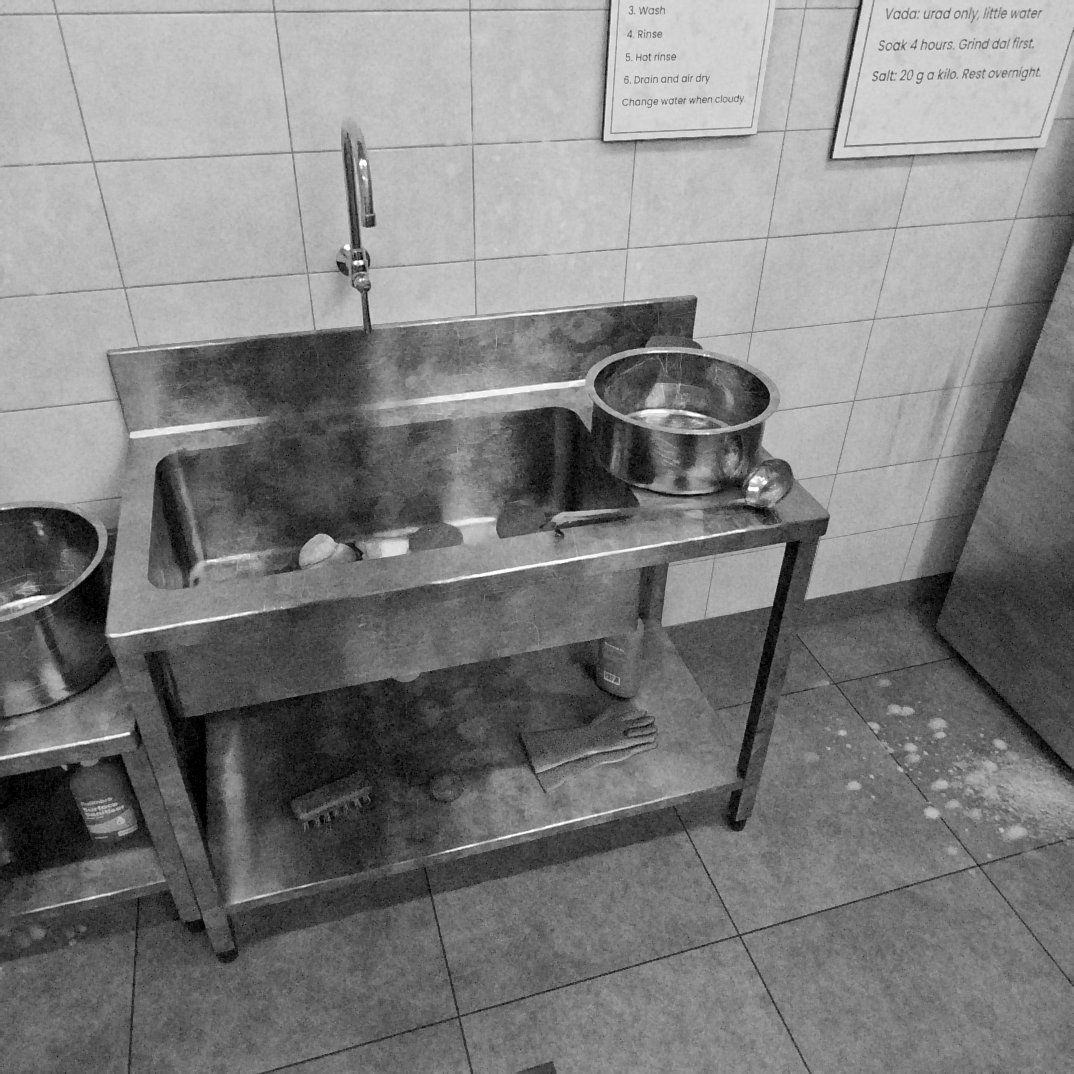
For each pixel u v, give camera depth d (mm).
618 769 1879
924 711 2281
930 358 2122
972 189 1896
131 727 1416
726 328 1911
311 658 1421
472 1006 1653
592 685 2076
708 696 2306
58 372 1563
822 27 1615
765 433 2102
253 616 1251
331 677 1455
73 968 1693
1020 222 1980
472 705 2017
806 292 1919
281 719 1970
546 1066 1569
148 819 1545
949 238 1948
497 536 1821
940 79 1716
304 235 1555
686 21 1523
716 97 1610
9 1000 1641
